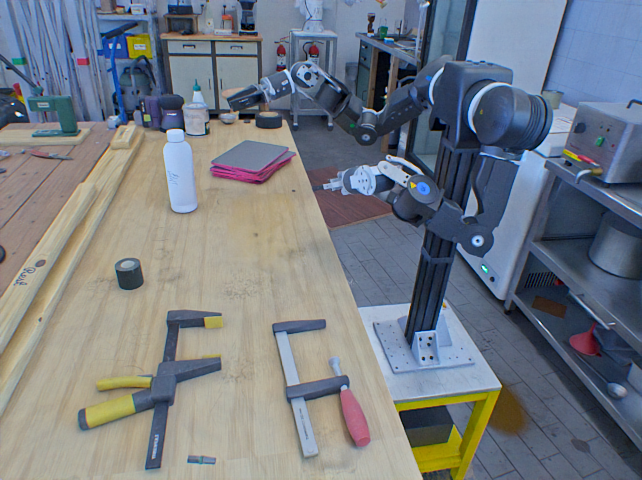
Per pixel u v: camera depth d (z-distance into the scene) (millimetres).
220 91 4567
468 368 1182
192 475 564
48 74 2020
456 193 969
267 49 4847
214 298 878
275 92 1016
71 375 692
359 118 1110
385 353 1211
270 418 645
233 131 1822
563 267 1704
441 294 1126
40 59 1867
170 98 1712
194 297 878
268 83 1009
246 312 847
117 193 1267
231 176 1378
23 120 2850
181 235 1082
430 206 784
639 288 1604
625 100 2139
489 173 767
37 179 1395
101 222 1118
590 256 1759
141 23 4478
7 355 685
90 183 1192
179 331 792
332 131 4559
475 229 786
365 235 2722
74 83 2128
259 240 1080
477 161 799
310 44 4900
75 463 568
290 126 4640
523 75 2611
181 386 687
